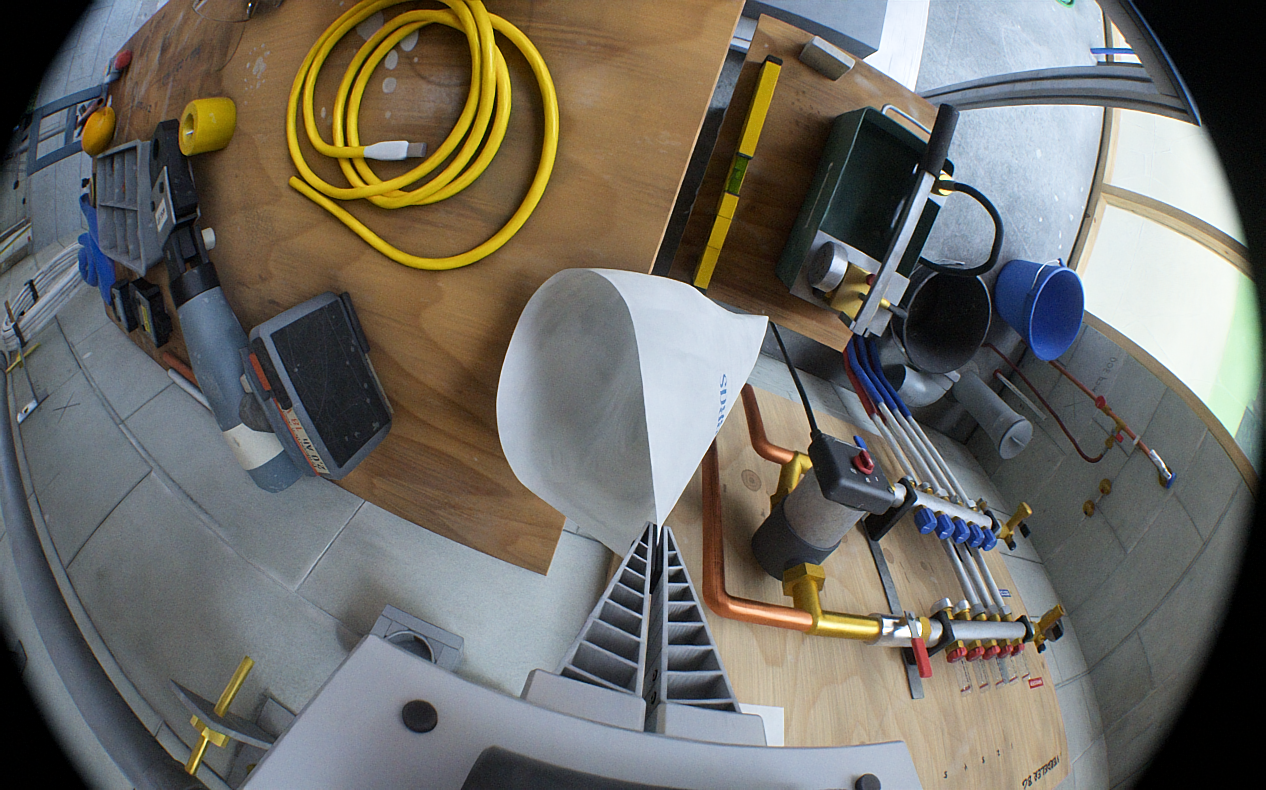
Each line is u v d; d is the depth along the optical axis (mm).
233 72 144
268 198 205
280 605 243
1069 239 645
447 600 318
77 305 318
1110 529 401
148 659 119
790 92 453
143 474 242
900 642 301
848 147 397
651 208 185
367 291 235
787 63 428
